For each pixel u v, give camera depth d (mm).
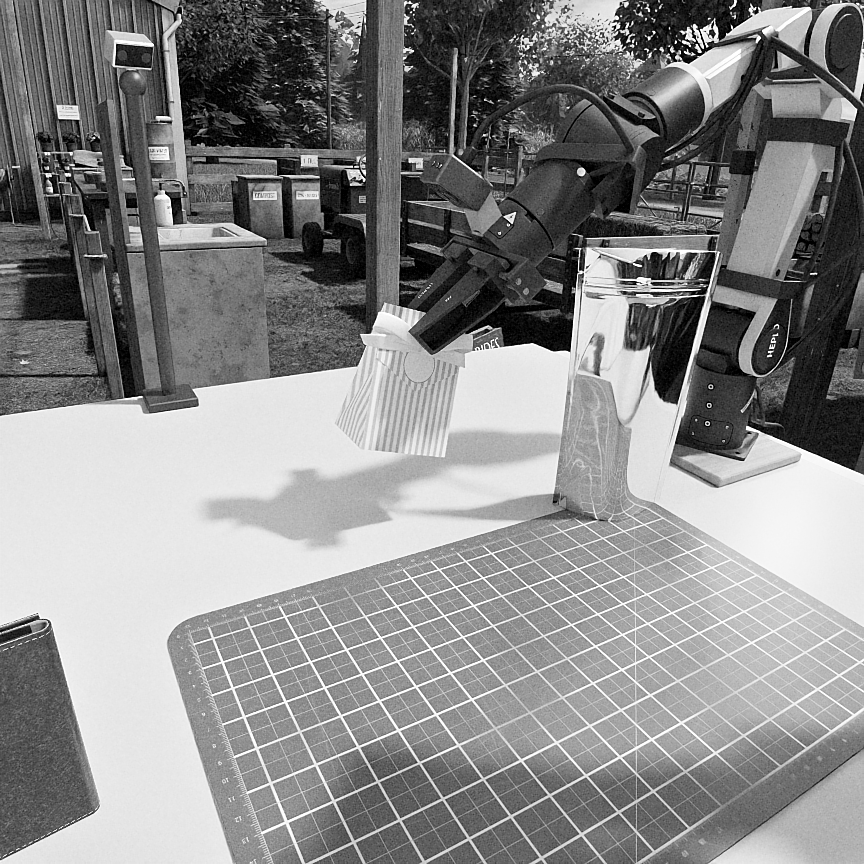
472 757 366
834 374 4076
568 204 513
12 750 286
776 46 539
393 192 1909
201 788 343
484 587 509
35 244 7636
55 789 306
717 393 711
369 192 1923
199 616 465
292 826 323
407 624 466
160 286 774
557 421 830
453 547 558
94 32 9206
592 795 346
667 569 540
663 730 387
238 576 513
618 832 327
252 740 370
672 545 573
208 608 476
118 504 604
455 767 359
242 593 494
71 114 9401
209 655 430
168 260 2299
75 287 5517
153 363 2406
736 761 368
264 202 8305
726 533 599
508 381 963
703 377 719
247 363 2580
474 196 495
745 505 648
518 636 459
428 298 548
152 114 9951
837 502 660
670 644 457
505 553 553
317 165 11234
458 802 340
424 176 507
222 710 389
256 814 328
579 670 431
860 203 642
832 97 610
